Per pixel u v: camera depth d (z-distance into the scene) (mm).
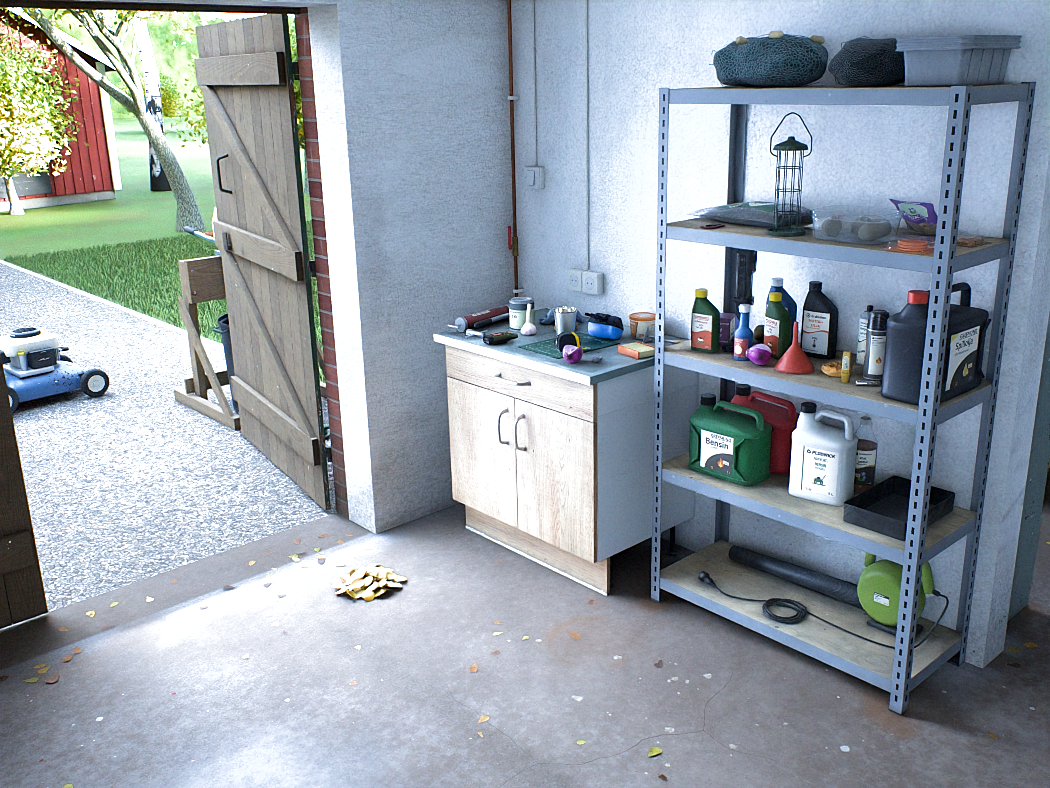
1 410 3323
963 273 2905
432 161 3953
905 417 2699
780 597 3379
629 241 3833
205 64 4586
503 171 4209
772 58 2864
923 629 3169
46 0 3134
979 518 3006
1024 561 3380
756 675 3122
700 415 3331
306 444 4325
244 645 3353
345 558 3941
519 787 2657
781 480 3287
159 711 3014
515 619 3473
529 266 4286
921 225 2826
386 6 3673
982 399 2846
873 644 3093
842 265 3187
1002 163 2760
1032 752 2748
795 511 3056
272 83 3887
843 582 3290
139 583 3784
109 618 3543
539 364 3453
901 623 2843
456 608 3553
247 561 3936
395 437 4111
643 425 3555
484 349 3662
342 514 4323
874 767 2703
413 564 3880
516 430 3624
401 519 4223
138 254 10769
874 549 2859
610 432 3441
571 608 3536
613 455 3477
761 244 2918
